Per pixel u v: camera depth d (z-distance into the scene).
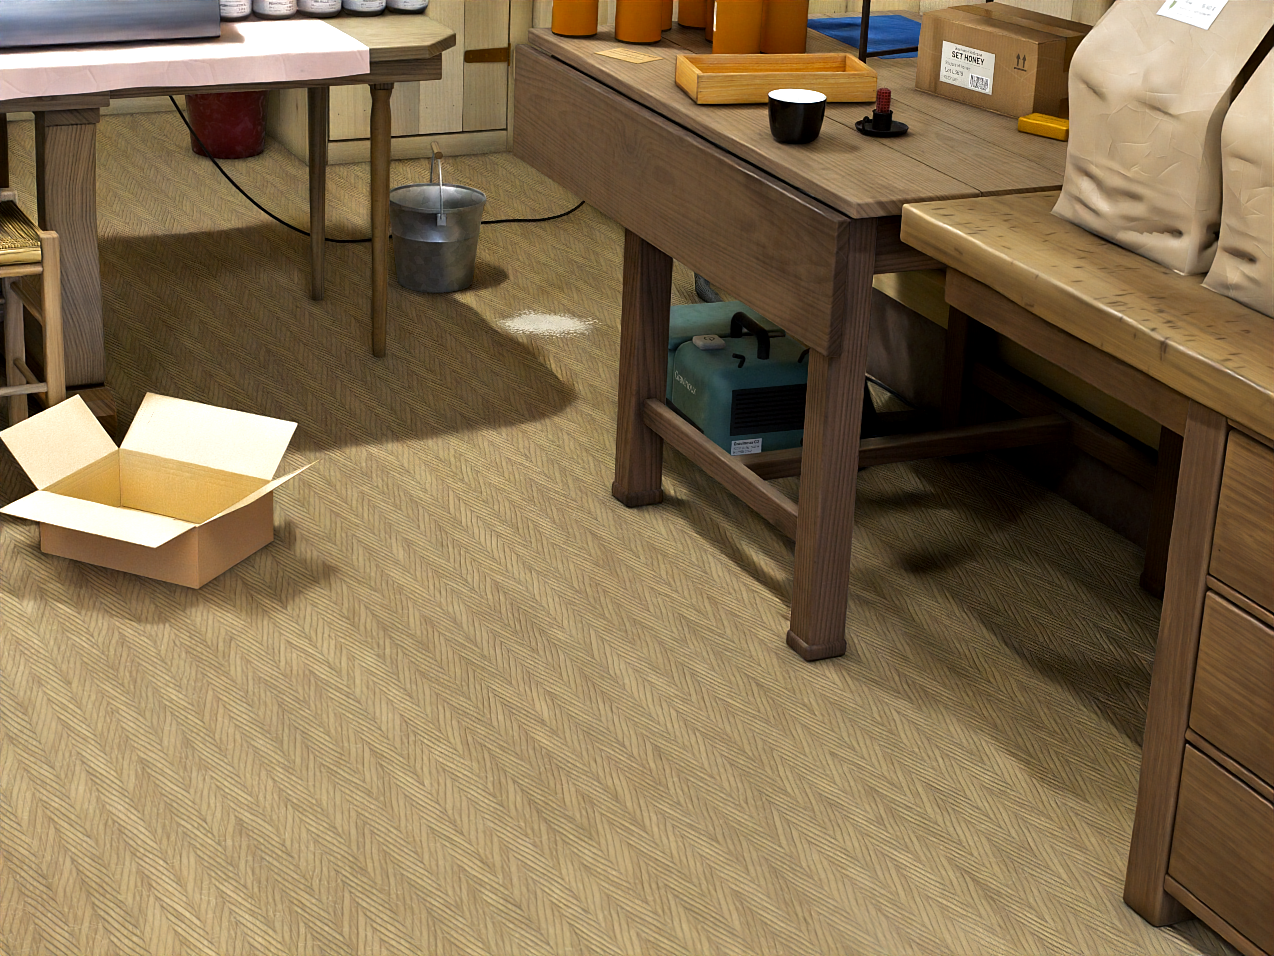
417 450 4.803
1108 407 4.512
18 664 3.896
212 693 3.835
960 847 3.505
